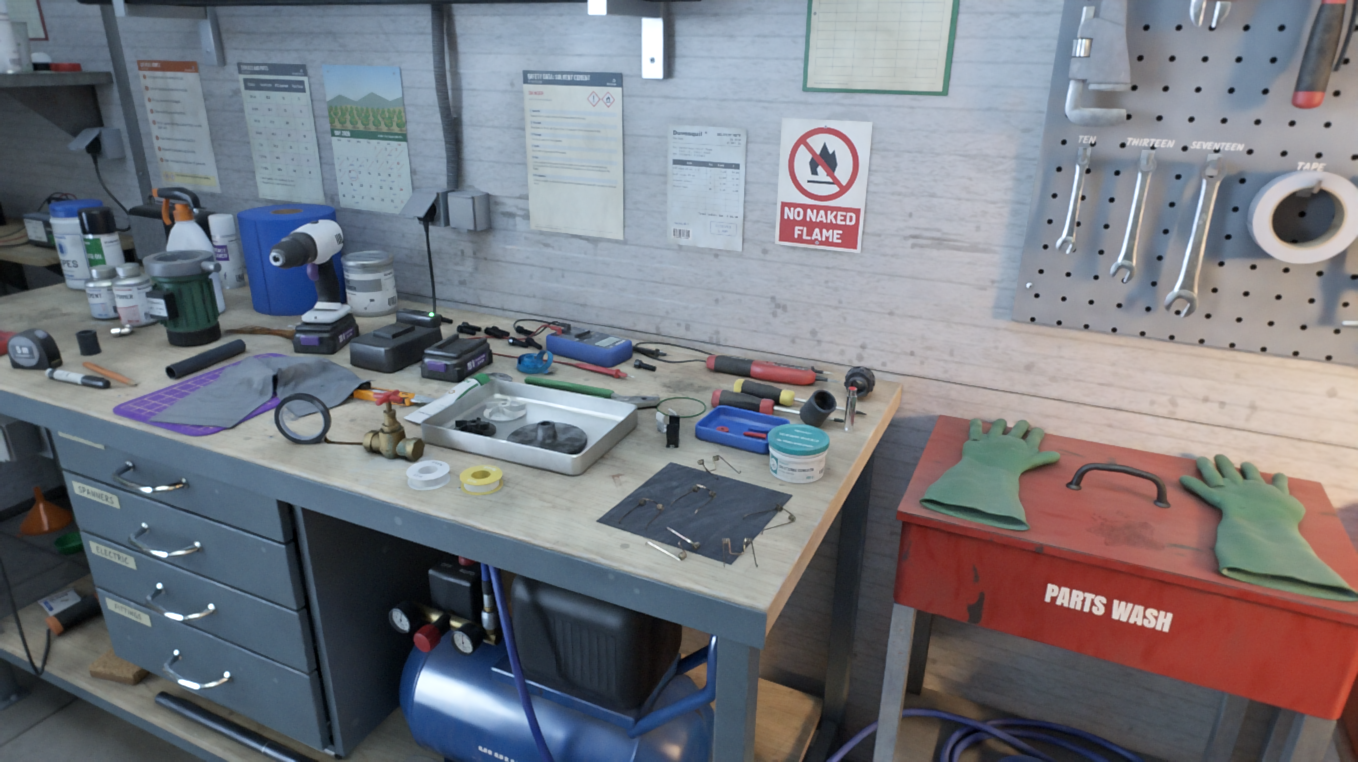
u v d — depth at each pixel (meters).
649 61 1.431
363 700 1.421
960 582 1.122
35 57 2.085
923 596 1.153
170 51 1.944
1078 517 1.108
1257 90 1.094
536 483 1.099
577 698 1.228
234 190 2.005
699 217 1.510
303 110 1.827
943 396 1.429
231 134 1.948
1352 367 1.166
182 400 1.324
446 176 1.693
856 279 1.427
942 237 1.344
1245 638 0.988
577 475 1.121
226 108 1.928
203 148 2.000
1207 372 1.245
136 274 1.659
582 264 1.653
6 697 1.950
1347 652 0.946
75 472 1.446
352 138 1.794
